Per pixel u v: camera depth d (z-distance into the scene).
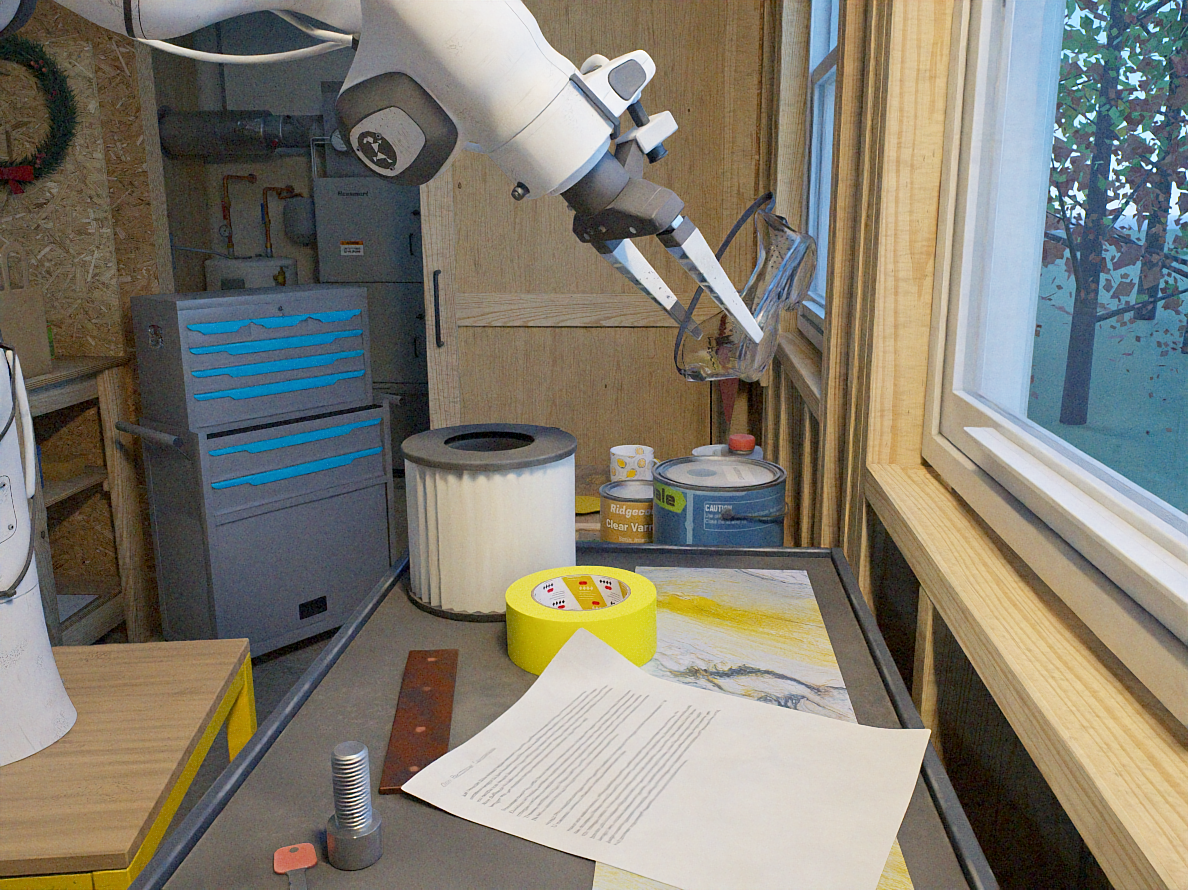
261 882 0.538
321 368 2.947
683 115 2.653
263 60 0.914
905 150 0.998
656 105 2.653
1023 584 0.725
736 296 0.761
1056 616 0.668
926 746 0.655
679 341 0.835
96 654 1.091
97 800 0.819
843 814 0.592
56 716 0.917
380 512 3.116
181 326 2.597
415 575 0.909
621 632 0.764
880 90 1.026
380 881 0.538
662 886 0.531
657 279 0.833
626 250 0.816
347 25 0.807
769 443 2.296
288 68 5.161
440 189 2.734
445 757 0.650
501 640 0.840
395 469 5.204
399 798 0.614
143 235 2.900
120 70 2.798
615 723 0.699
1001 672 0.617
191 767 0.918
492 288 2.802
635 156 0.750
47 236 2.901
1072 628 0.648
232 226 5.374
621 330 2.797
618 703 0.727
